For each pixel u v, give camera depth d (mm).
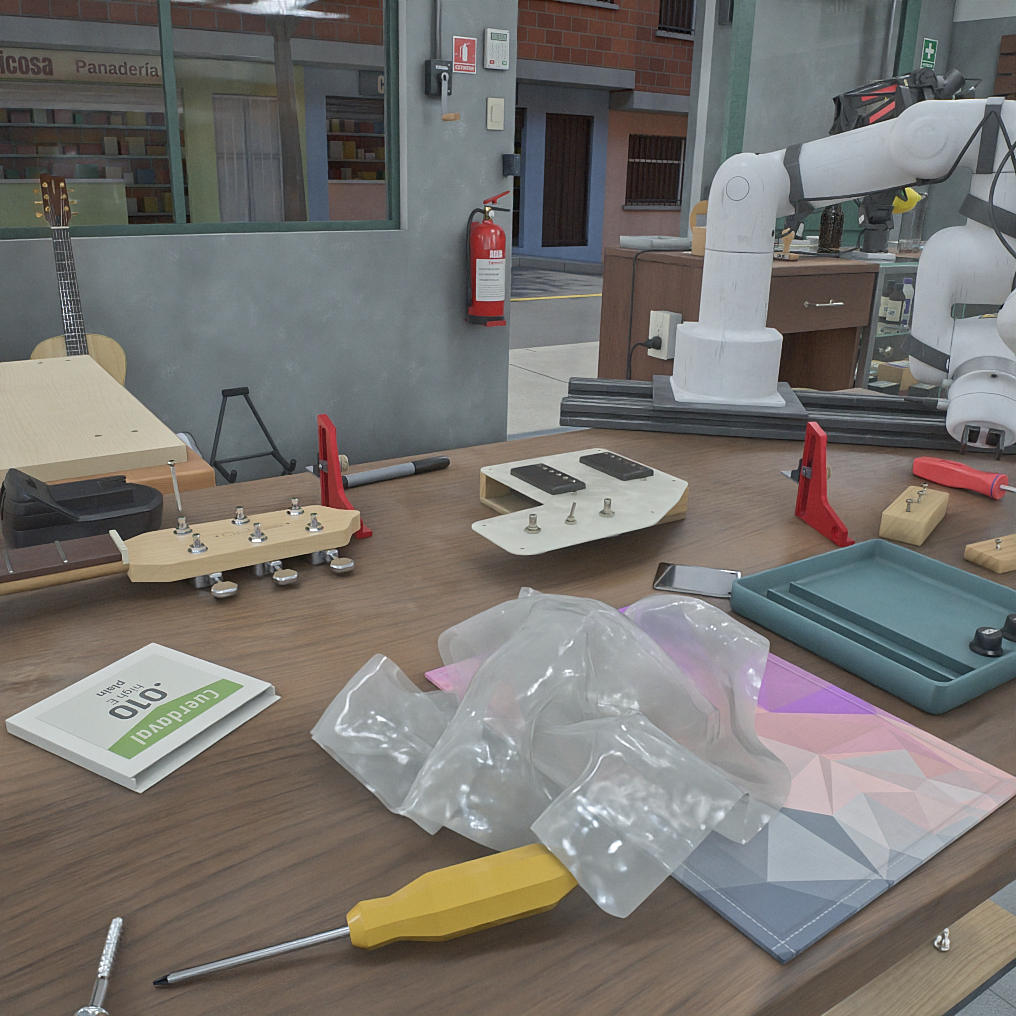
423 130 3457
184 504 839
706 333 1106
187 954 358
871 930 377
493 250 3584
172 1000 337
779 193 1060
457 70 3453
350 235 3429
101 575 641
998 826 440
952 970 1174
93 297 3014
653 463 991
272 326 3374
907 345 1022
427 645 601
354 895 391
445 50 3407
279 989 344
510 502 846
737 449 1050
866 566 730
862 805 450
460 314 3784
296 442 3564
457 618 639
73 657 574
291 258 3335
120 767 457
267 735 501
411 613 644
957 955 1198
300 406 3528
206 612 637
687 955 364
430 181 3535
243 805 445
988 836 433
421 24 3327
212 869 403
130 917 375
